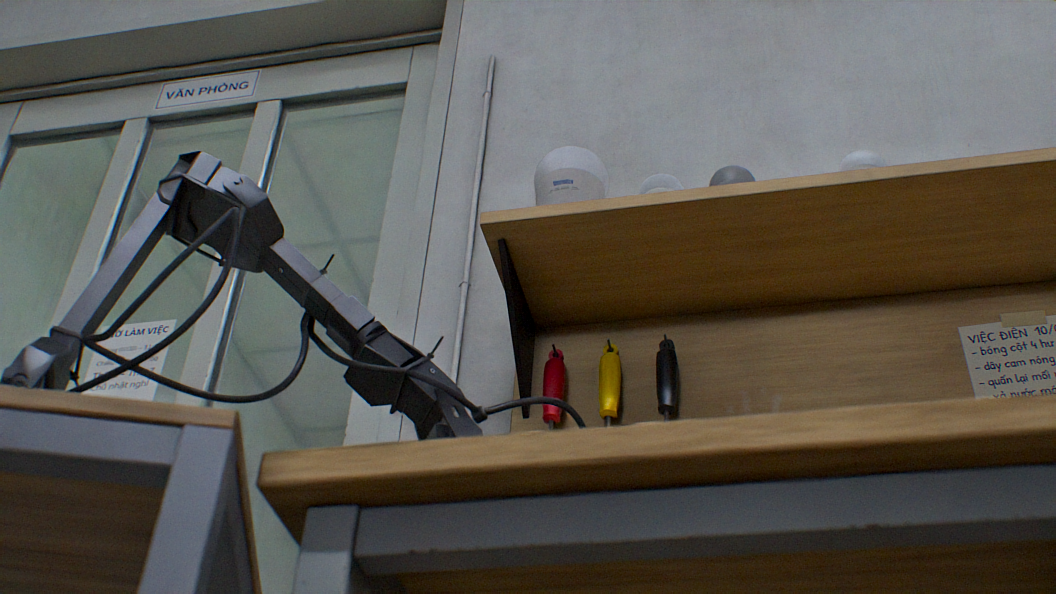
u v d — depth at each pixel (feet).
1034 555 3.084
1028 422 2.718
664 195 4.996
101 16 8.008
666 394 5.075
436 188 6.382
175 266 4.056
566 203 5.088
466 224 6.177
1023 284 5.180
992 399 2.771
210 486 2.840
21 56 8.051
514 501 3.016
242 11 7.690
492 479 2.979
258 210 4.318
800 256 5.152
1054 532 2.745
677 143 6.195
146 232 4.231
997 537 2.775
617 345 5.445
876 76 6.170
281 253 4.352
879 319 5.229
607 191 5.643
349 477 3.024
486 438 3.003
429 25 7.662
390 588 3.302
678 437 2.887
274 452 3.120
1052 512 2.706
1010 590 3.221
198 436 2.914
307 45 7.837
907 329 5.169
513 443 2.977
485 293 5.874
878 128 5.959
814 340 5.237
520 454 2.954
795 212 4.963
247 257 4.437
